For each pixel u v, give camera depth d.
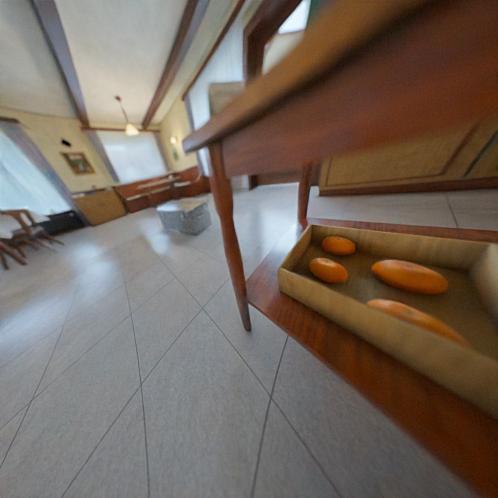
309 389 0.435
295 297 0.434
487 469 0.257
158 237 1.734
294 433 0.393
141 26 2.017
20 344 0.853
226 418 0.423
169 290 0.855
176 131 4.068
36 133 3.181
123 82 2.705
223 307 0.669
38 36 1.985
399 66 0.136
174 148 4.495
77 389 0.581
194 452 0.403
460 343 0.295
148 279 1.008
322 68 0.141
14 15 1.832
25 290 1.387
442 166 1.143
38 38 2.002
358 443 0.382
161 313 0.728
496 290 0.371
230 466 0.382
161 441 0.428
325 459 0.372
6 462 0.519
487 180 1.132
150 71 2.615
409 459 0.372
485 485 0.250
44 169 3.157
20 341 0.871
